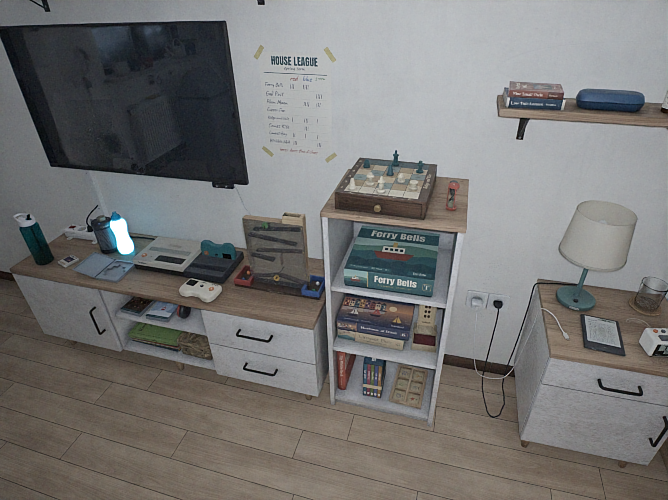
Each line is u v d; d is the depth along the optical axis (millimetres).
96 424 1739
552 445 1496
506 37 1218
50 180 2049
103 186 1972
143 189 1913
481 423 1699
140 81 1522
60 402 1835
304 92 1469
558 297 1468
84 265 1779
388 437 1660
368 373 1679
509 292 1672
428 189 1263
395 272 1383
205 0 1395
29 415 1780
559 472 1519
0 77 1799
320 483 1516
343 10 1299
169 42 1413
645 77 1173
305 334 1519
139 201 1959
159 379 1931
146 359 2036
